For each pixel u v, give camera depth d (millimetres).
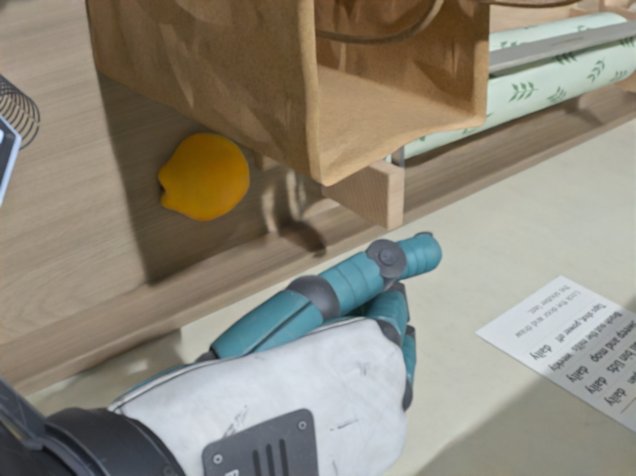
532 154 925
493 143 964
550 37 687
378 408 221
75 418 171
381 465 226
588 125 1026
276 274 689
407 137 363
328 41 486
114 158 595
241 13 331
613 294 657
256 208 729
